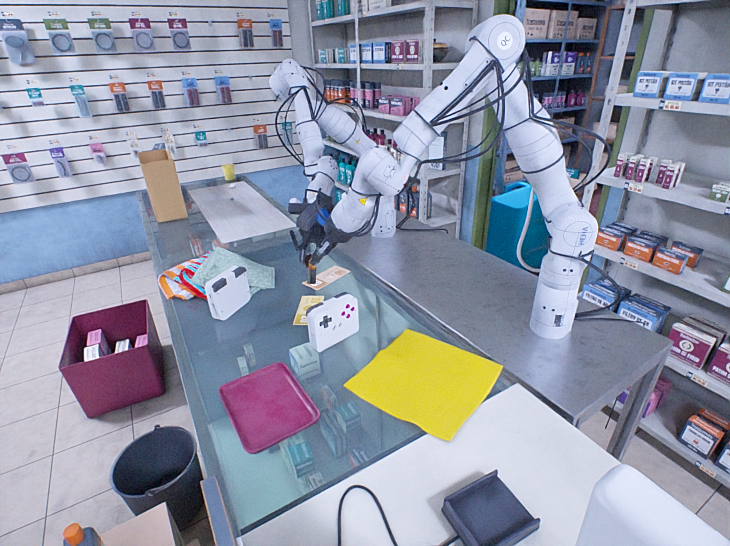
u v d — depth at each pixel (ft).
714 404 5.868
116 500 5.209
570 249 2.882
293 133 12.299
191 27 9.859
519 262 10.192
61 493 5.299
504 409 2.574
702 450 5.162
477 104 8.340
